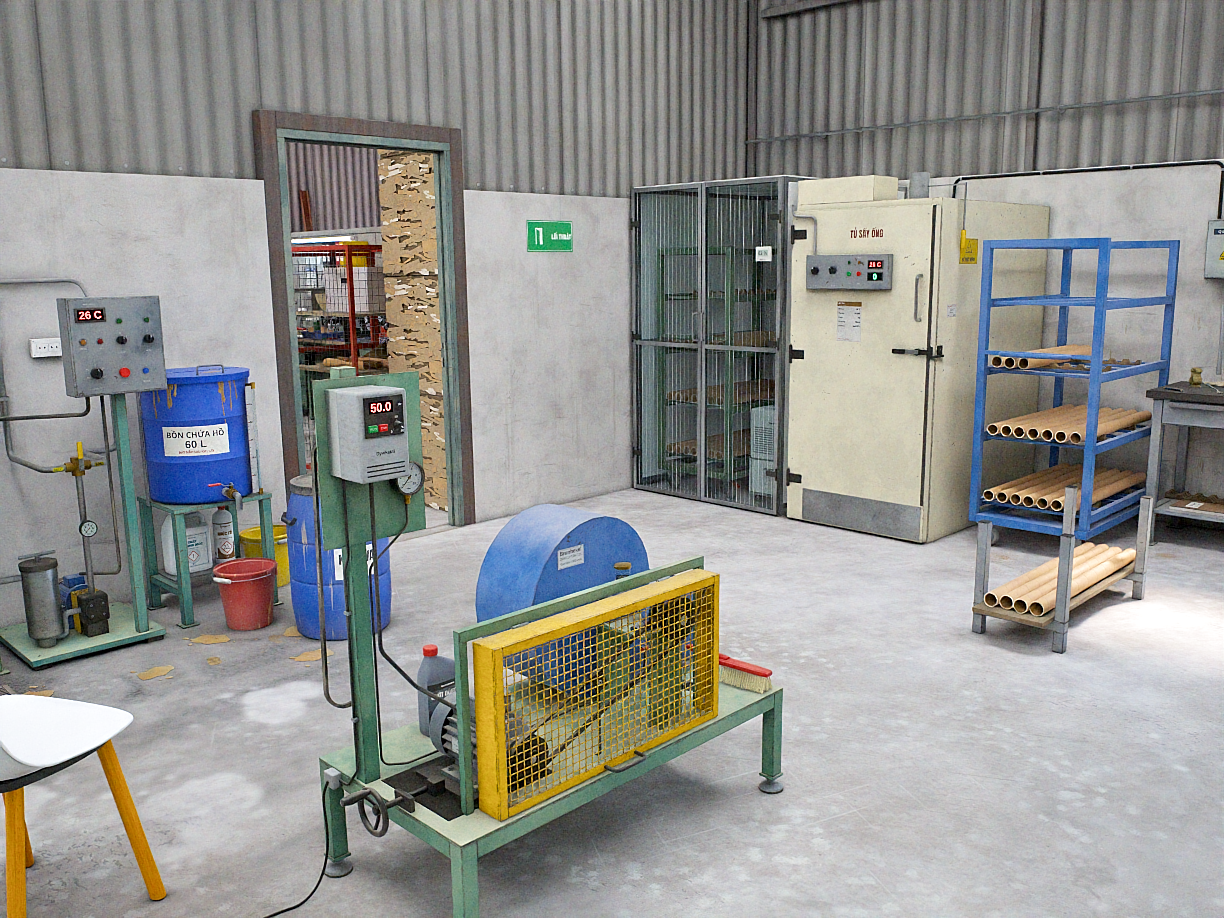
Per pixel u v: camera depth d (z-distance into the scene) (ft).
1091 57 18.758
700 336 20.473
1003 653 12.736
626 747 7.968
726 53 23.469
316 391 6.971
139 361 12.755
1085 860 8.284
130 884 8.115
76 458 12.879
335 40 16.599
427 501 20.934
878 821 8.933
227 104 15.492
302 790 9.588
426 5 17.789
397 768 7.919
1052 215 19.659
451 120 18.428
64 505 14.336
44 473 14.099
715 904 7.799
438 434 20.337
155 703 11.555
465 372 18.976
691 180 23.164
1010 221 18.526
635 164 21.807
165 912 7.755
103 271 14.317
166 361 15.096
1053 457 19.718
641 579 8.212
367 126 16.927
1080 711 11.052
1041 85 19.488
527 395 20.113
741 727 10.803
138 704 11.531
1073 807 9.100
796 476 19.283
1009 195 20.184
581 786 7.614
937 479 17.748
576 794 7.577
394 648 13.177
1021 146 19.887
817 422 18.800
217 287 15.498
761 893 7.928
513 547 8.837
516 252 19.477
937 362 17.232
